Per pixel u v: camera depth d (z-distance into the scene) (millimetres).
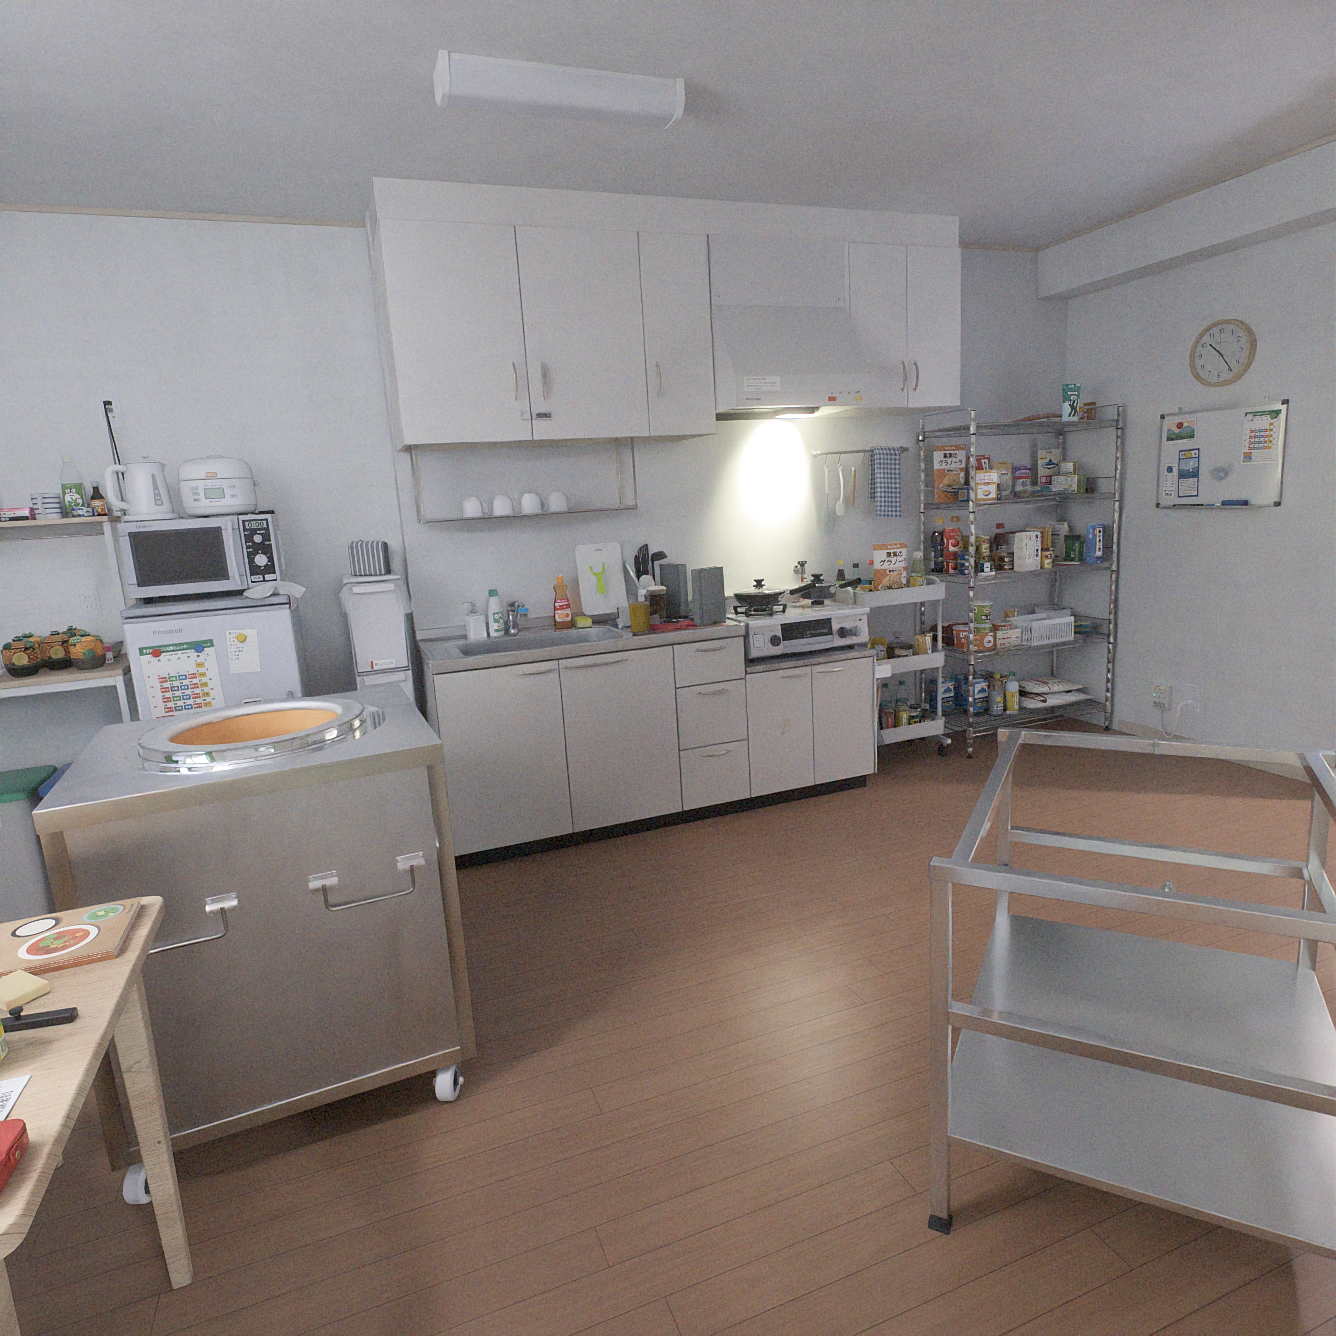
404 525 3314
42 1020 1070
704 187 3063
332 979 1753
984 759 3988
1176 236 3495
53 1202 1690
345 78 2143
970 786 3651
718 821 3435
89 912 1351
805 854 3077
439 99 2107
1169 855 1951
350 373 3269
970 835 1474
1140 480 4014
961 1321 1340
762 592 3409
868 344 3499
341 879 1730
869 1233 1507
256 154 2556
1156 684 4031
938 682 4012
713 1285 1427
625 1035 2104
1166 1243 1453
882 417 4001
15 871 2816
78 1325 1425
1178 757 3853
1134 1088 1541
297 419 3229
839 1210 1559
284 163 2633
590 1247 1514
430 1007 1850
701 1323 1363
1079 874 2797
